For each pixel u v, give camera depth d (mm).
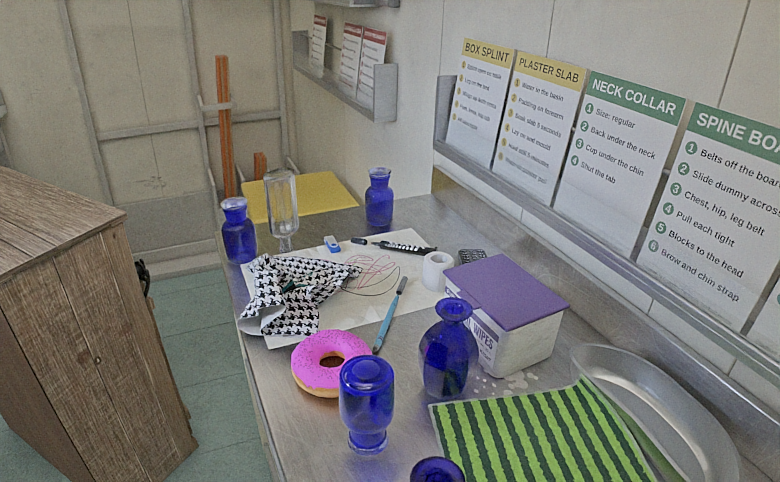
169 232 2231
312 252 864
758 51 423
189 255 2205
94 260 915
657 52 528
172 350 1710
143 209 2124
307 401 569
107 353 994
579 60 643
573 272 718
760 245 429
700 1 464
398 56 1151
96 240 909
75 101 1803
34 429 1120
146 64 1859
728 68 455
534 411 558
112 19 1725
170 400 1209
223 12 1892
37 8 1595
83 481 1107
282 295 646
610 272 671
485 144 825
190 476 1268
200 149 2127
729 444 462
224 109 1936
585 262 715
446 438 524
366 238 913
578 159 639
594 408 555
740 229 447
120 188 2048
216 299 1990
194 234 2291
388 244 866
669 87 525
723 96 467
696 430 510
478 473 485
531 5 703
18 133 1760
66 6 1621
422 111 1097
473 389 592
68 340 898
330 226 952
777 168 408
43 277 822
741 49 438
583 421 544
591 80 603
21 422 1176
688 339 564
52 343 866
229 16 1909
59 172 1900
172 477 1261
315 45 1633
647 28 532
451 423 543
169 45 1863
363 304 737
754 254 435
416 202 1058
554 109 670
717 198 466
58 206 960
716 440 482
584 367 612
